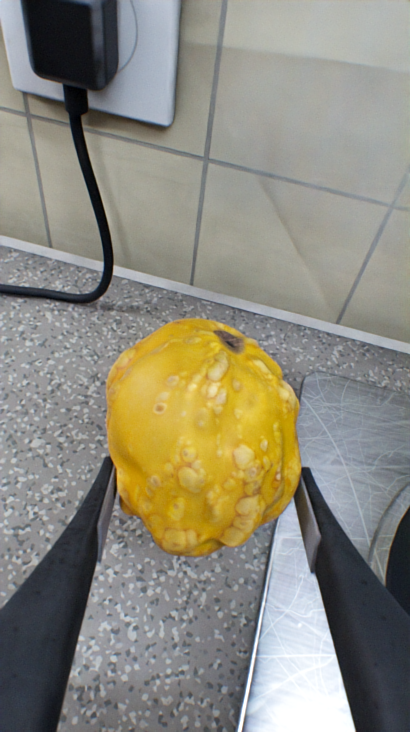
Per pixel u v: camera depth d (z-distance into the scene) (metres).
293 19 0.225
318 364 0.343
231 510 0.153
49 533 0.265
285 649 0.240
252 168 0.283
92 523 0.148
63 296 0.347
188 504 0.151
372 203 0.281
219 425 0.147
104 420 0.304
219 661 0.240
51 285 0.358
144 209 0.323
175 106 0.268
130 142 0.290
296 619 0.248
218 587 0.258
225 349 0.160
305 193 0.287
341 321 0.354
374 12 0.216
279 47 0.235
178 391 0.145
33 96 0.284
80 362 0.325
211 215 0.314
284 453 0.164
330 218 0.295
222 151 0.280
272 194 0.293
